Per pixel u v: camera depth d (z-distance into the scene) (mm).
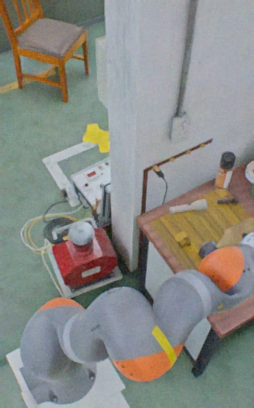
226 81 1817
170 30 1454
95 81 3708
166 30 1445
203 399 2253
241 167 2187
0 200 2978
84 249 2326
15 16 3747
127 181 2064
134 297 1012
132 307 992
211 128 2011
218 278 1239
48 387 1510
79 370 1490
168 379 2312
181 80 1665
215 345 1929
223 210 2033
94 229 2462
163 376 2321
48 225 2858
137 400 2247
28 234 2825
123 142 1904
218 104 1905
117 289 1037
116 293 1020
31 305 2544
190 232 1962
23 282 2628
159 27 1420
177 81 1657
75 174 2895
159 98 1673
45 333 1286
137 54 1462
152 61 1514
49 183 3068
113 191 2316
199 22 1496
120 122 1840
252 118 2140
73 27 3351
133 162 1899
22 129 3370
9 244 2779
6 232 2831
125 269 2690
